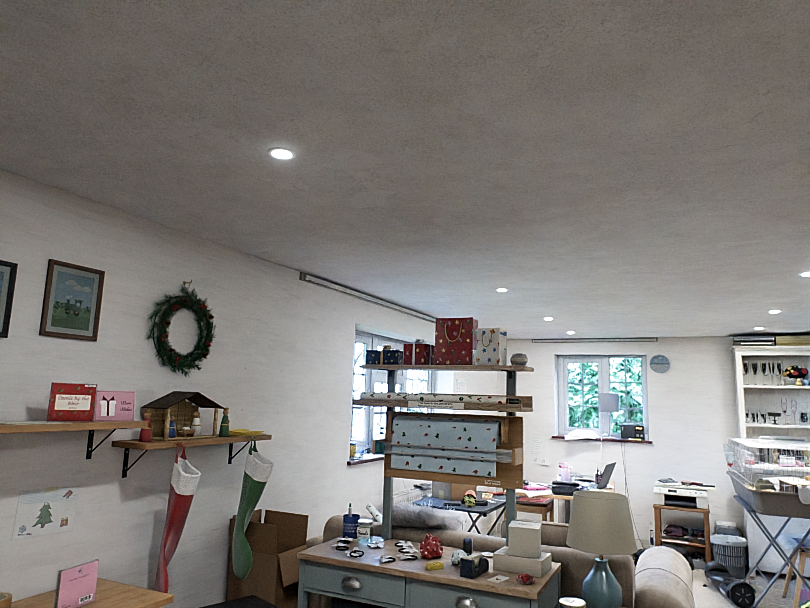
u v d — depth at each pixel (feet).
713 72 3.990
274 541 8.499
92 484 6.993
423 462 8.690
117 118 4.947
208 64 4.085
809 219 7.019
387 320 14.093
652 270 9.950
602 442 20.076
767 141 4.999
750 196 6.315
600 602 7.193
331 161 5.719
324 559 8.064
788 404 17.918
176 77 4.268
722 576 15.126
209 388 8.764
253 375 9.664
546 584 7.277
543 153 5.382
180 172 6.133
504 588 7.002
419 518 9.194
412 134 5.076
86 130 5.198
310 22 3.588
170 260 8.193
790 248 8.316
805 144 5.033
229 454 9.066
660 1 3.304
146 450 7.278
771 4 3.300
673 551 10.132
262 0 3.400
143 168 6.053
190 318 8.482
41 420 6.473
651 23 3.497
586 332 19.083
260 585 8.524
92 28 3.716
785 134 4.861
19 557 6.205
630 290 11.769
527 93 4.339
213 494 8.752
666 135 4.946
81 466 6.876
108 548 7.150
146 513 7.667
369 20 3.551
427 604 7.430
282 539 9.311
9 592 6.101
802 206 6.576
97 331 7.081
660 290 11.673
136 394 7.601
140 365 7.674
